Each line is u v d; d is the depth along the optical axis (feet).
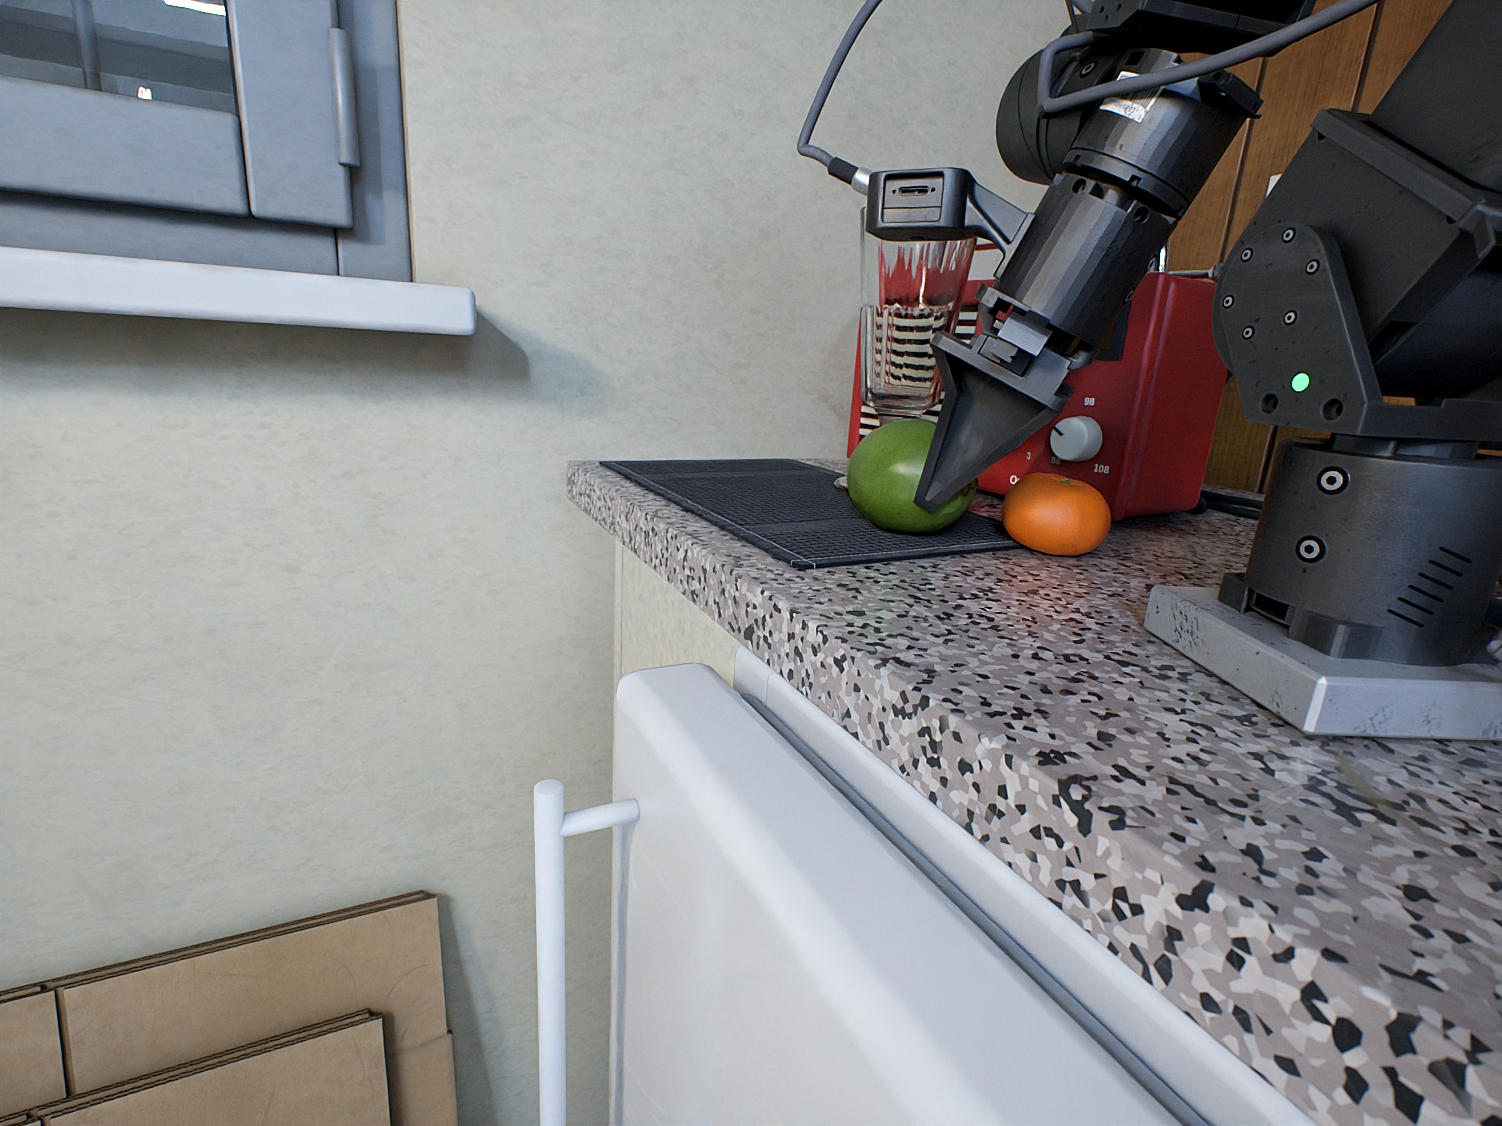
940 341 1.032
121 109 1.536
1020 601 1.031
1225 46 1.068
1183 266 2.314
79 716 1.736
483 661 2.125
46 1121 1.792
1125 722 0.695
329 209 1.734
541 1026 1.112
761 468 1.973
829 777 0.976
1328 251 0.692
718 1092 0.877
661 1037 1.063
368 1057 2.088
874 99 2.188
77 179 1.535
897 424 1.278
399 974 2.165
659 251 2.034
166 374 1.638
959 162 2.371
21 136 1.483
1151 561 1.297
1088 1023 0.634
